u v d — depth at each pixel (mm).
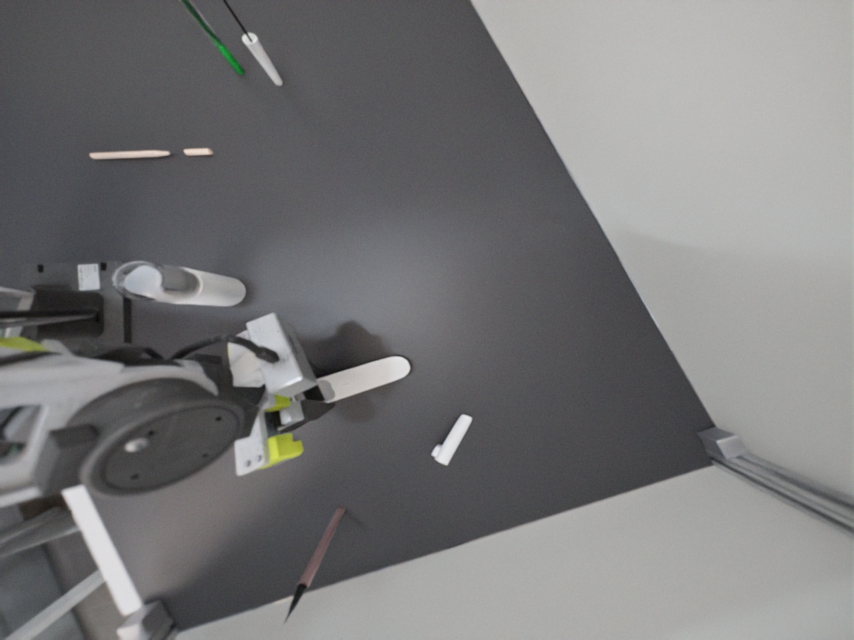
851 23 131
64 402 122
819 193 167
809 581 209
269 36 361
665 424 342
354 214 352
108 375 129
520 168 354
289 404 235
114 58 360
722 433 325
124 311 341
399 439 342
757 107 173
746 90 173
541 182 353
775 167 179
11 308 273
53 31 361
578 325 346
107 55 360
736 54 170
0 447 135
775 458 288
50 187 354
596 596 241
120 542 339
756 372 260
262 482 341
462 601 271
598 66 251
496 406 343
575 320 347
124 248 351
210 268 350
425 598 285
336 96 357
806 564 219
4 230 353
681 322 311
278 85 357
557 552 291
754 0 153
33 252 351
